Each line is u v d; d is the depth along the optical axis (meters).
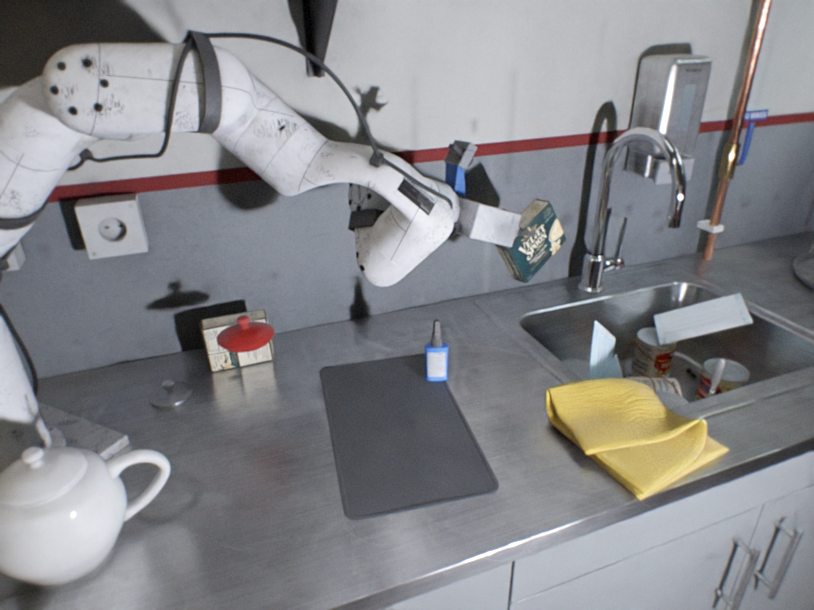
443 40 0.982
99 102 0.537
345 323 1.130
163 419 0.866
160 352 1.033
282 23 0.881
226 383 0.950
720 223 1.419
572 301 1.193
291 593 0.598
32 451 0.584
